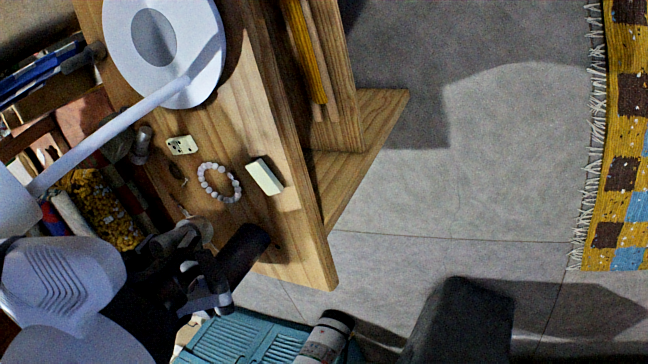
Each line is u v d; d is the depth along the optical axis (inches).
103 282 4.39
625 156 25.92
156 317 6.43
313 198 17.62
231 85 14.37
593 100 25.24
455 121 34.05
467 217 40.56
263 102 14.20
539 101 28.40
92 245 4.64
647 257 29.67
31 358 3.69
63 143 29.98
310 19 20.26
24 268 4.20
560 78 26.03
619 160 26.53
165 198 23.09
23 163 41.92
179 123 17.42
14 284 4.29
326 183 23.67
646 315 34.14
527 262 40.25
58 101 51.52
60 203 20.24
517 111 30.15
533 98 28.56
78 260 4.25
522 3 23.89
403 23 30.27
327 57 22.16
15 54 20.47
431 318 42.99
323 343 62.59
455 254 45.18
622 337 38.97
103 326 5.13
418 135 37.05
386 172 42.03
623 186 27.60
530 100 28.83
